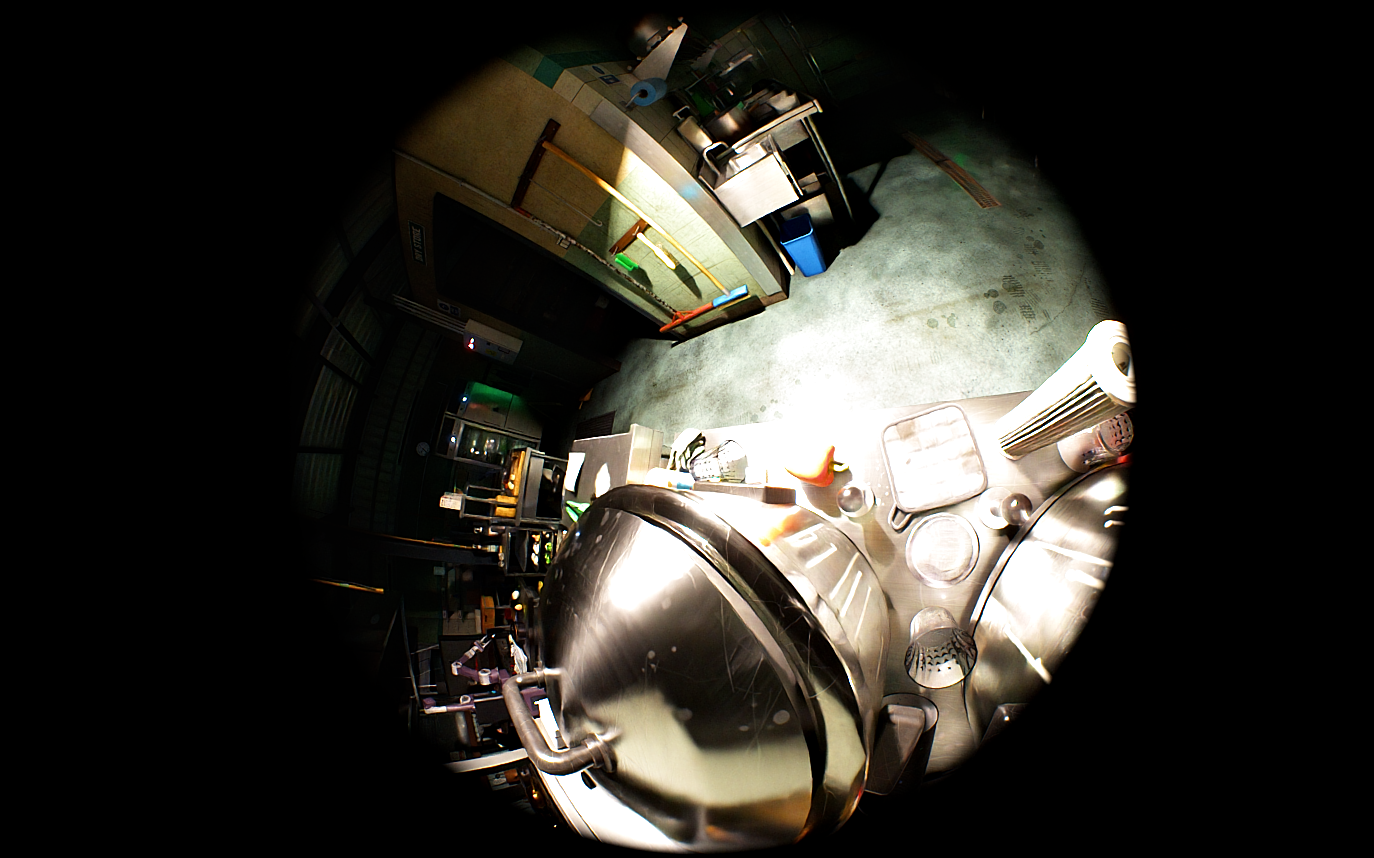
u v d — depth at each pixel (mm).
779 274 1481
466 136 405
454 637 1599
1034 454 179
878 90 1165
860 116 1394
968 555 214
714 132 886
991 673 82
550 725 219
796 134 1035
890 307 1055
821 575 160
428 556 1410
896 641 234
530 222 967
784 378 1401
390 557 2099
